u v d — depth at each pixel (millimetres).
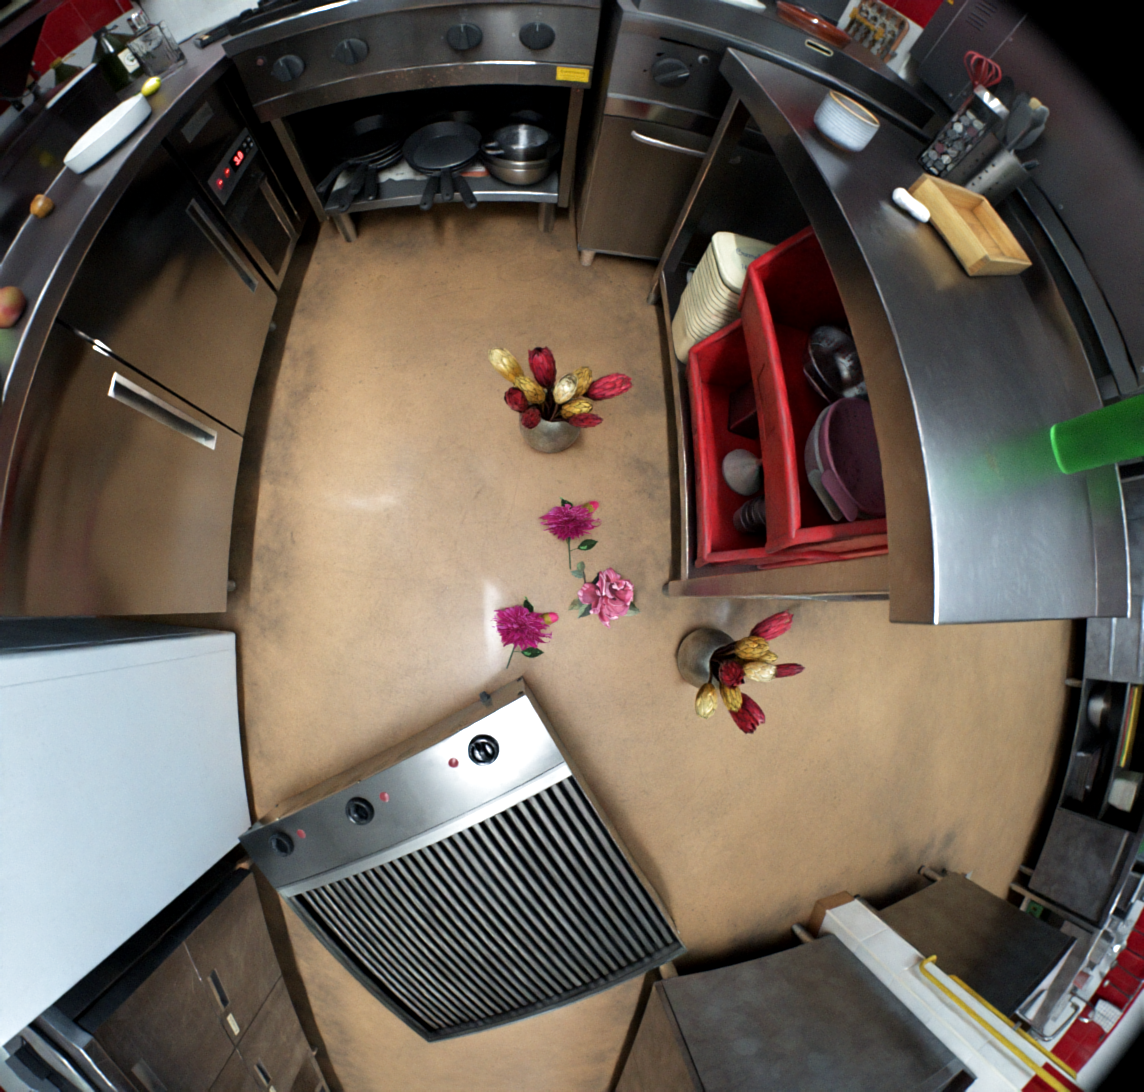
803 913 1013
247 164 585
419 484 1062
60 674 435
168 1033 356
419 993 821
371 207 928
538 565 1055
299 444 1066
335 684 1043
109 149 254
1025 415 246
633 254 999
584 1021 999
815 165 259
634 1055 805
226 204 589
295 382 1073
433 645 1048
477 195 914
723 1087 436
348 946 824
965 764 1030
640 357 1076
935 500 241
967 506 241
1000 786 1022
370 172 837
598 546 1057
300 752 1036
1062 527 241
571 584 1053
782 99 263
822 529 433
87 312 364
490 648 1048
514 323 1079
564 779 844
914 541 263
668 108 478
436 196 911
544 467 1064
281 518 1058
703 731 1040
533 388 794
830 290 476
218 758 876
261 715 1039
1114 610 199
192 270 575
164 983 424
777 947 1008
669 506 1061
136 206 360
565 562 1055
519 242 1091
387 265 1088
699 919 1017
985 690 1041
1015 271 237
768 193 662
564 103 781
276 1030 711
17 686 342
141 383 538
